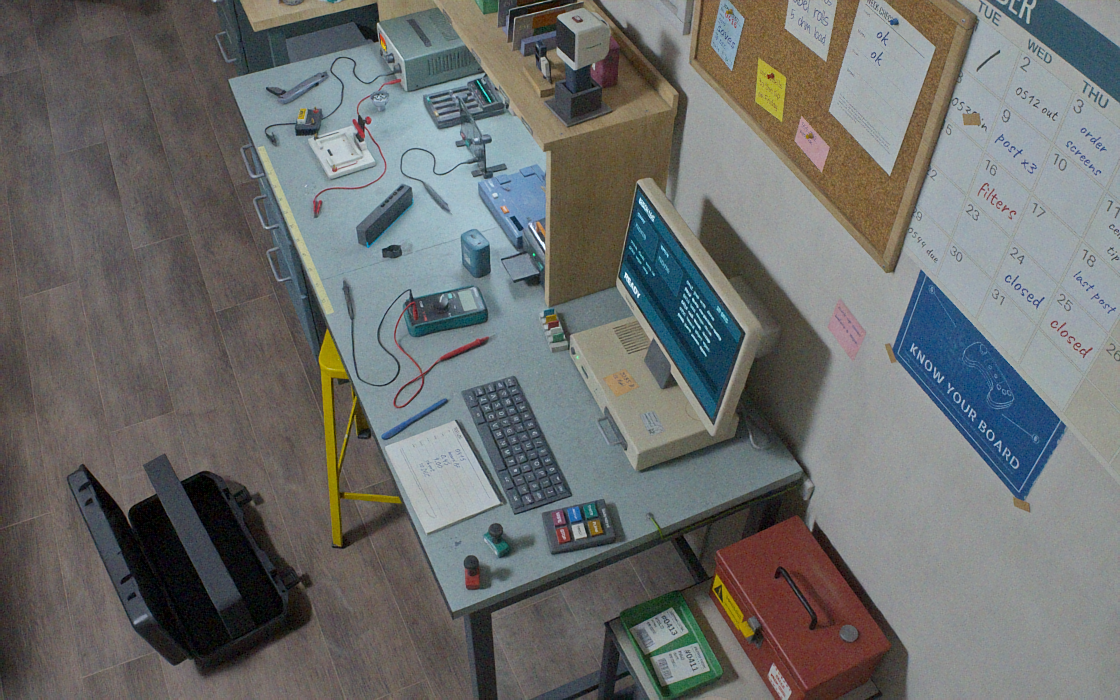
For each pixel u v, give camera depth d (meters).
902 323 1.480
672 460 1.873
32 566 2.573
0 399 2.930
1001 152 1.189
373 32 3.687
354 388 1.979
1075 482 1.240
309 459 2.812
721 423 1.744
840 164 1.489
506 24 1.997
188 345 3.078
